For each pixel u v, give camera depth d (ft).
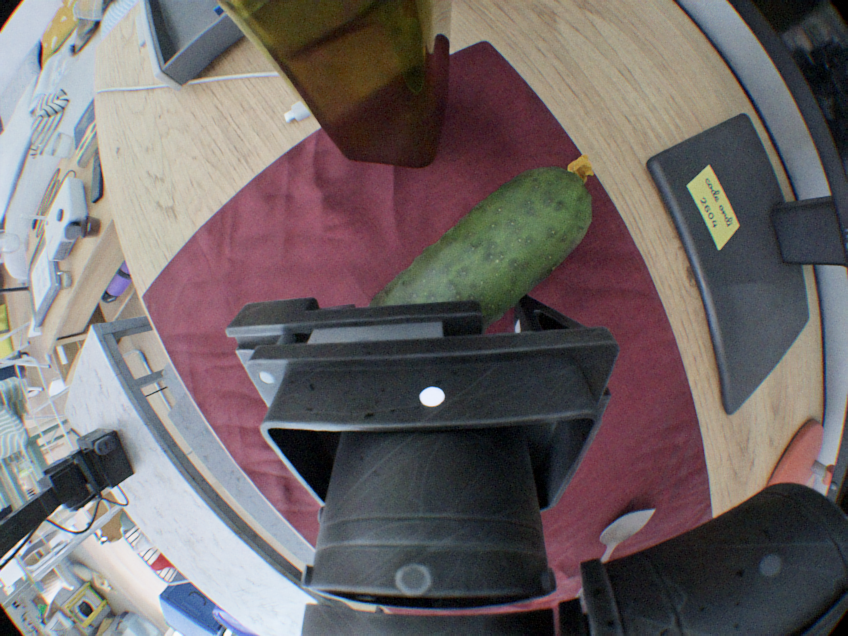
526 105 0.525
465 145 0.541
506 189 0.427
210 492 1.339
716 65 0.461
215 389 0.621
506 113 0.529
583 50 0.499
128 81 0.530
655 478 0.610
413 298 0.419
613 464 0.607
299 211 0.566
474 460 0.201
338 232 0.569
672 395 0.583
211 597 1.408
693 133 0.507
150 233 0.588
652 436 0.596
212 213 0.577
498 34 0.505
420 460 0.198
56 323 1.770
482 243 0.409
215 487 3.439
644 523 0.598
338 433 0.324
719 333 0.522
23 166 1.531
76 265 1.678
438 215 0.559
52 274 1.629
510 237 0.404
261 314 0.332
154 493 1.281
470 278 0.408
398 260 0.572
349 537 0.164
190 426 2.168
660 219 0.542
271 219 0.571
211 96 0.541
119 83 0.530
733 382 0.531
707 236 0.496
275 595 1.331
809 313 0.534
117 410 1.220
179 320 0.607
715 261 0.501
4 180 1.259
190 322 0.606
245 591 1.350
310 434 0.312
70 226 1.422
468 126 0.536
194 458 3.397
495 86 0.522
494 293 0.415
